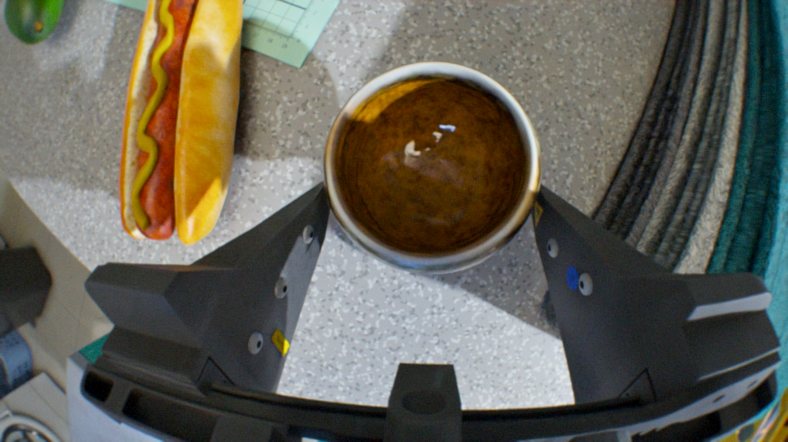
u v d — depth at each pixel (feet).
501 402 0.682
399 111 0.445
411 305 0.658
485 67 0.633
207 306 0.217
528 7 0.628
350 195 0.413
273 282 0.303
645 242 0.490
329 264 0.647
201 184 0.496
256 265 0.275
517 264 0.661
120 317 0.206
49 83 0.587
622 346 0.216
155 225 0.483
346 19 0.617
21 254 3.079
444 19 0.624
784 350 0.283
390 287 0.654
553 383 0.685
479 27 0.627
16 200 3.395
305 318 0.652
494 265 0.659
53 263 3.498
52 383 3.492
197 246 0.634
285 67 0.618
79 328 3.575
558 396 0.688
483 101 0.394
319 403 0.205
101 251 0.625
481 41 0.629
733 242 0.339
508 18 0.628
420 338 0.663
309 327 0.653
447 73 0.371
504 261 0.660
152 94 0.467
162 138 0.475
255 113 0.622
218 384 0.214
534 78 0.638
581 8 0.632
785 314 0.283
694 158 0.476
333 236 0.643
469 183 0.457
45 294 3.398
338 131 0.374
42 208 0.609
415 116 0.458
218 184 0.525
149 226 0.480
